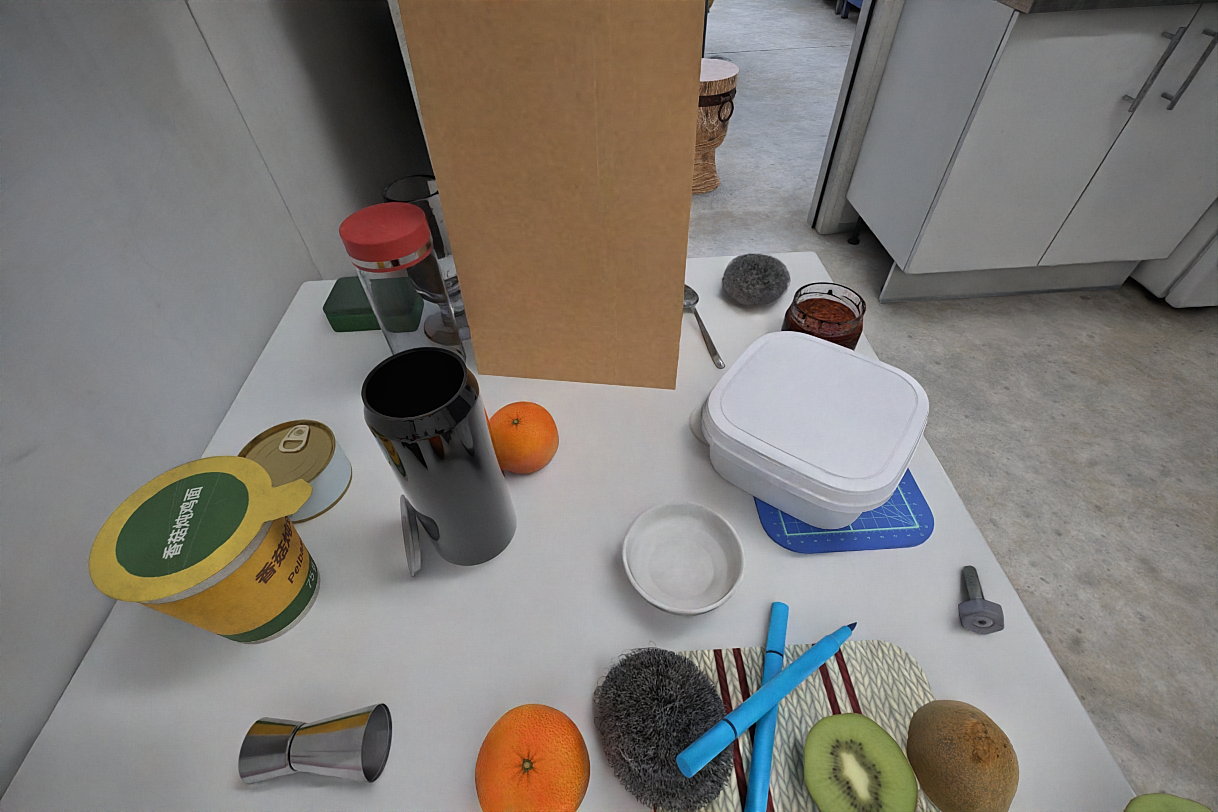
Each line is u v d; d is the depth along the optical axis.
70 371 0.379
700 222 2.206
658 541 0.403
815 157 2.582
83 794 0.316
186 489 0.333
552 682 0.347
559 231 0.434
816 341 0.453
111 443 0.407
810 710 0.327
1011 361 1.582
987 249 1.590
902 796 0.261
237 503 0.324
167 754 0.329
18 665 0.335
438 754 0.323
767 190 2.372
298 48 0.712
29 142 0.360
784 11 4.553
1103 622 1.070
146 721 0.342
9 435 0.338
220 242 0.540
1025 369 1.558
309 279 0.705
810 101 3.091
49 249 0.369
